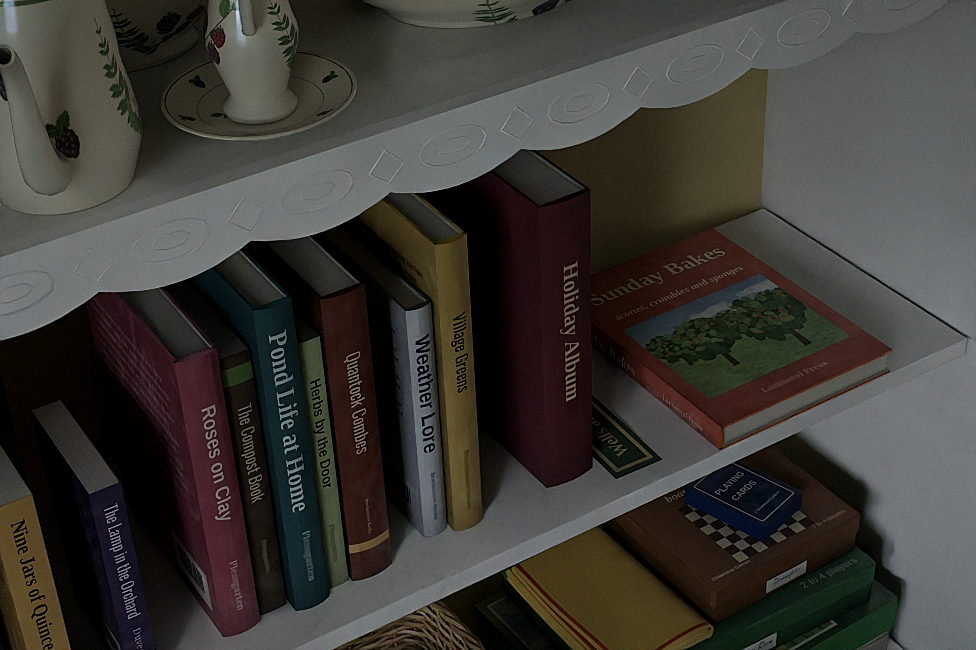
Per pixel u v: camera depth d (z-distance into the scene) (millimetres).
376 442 1225
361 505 1243
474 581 1298
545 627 1642
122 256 967
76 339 1350
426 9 1108
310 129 1034
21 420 1358
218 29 996
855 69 1521
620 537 1682
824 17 1187
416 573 1285
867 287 1578
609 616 1585
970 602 1638
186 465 1161
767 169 1684
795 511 1641
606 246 1625
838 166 1588
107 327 1224
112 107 943
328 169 1017
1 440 1227
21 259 933
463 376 1244
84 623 1255
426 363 1229
